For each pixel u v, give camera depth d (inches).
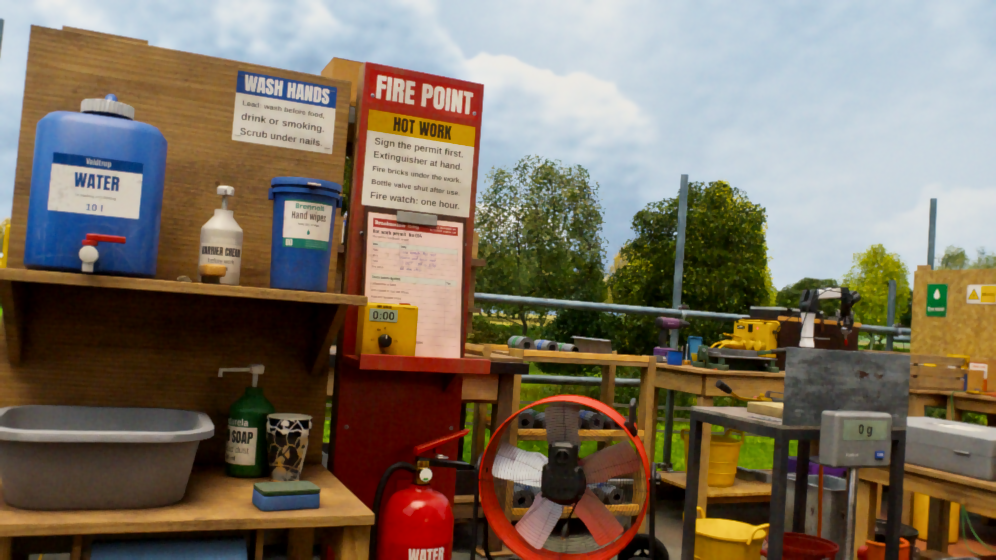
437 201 69.71
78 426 55.43
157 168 52.76
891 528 97.82
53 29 58.83
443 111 69.99
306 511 50.92
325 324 62.38
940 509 128.17
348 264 66.93
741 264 1945.54
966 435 108.58
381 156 67.74
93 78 59.89
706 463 164.51
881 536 132.10
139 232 51.69
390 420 67.90
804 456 111.85
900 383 98.05
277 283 58.84
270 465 58.54
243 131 64.22
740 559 127.45
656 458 859.72
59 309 58.89
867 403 95.79
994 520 192.16
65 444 46.21
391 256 67.32
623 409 1163.69
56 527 44.26
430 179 69.47
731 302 1838.93
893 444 98.62
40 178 49.76
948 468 110.52
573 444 122.20
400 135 68.42
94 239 49.11
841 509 127.36
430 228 69.11
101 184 50.54
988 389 192.03
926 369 182.94
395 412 68.08
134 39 65.11
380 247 67.04
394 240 67.63
